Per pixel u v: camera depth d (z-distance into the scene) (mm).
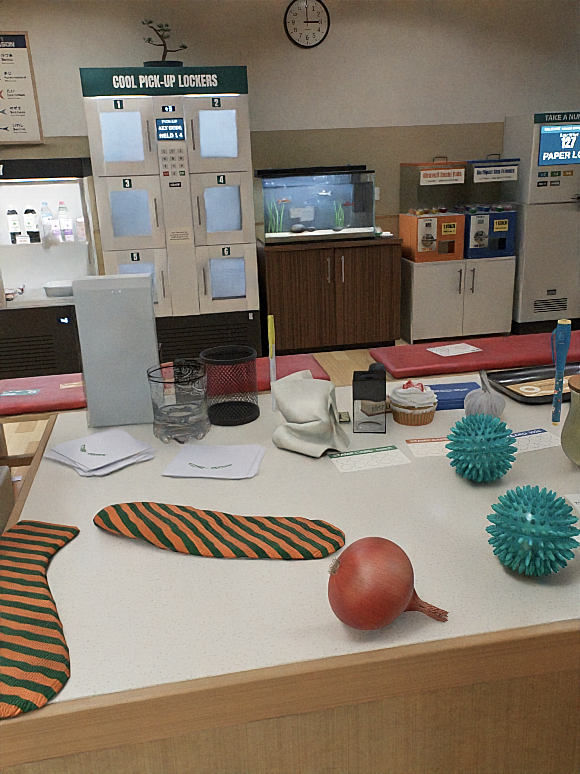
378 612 534
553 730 632
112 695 511
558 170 4759
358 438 945
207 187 4282
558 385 943
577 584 618
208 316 4515
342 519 739
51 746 505
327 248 4630
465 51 4829
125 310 968
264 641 559
